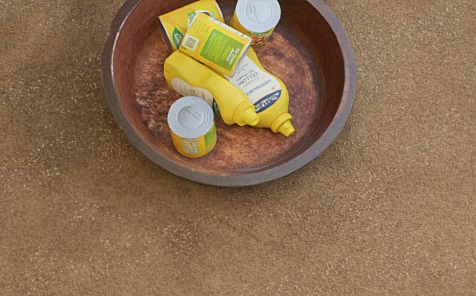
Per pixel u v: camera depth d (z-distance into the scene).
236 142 2.135
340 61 2.105
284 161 2.102
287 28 2.200
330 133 2.043
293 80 2.170
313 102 2.155
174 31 2.116
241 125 2.046
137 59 2.173
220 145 2.133
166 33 2.126
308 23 2.169
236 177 2.028
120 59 2.126
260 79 2.113
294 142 2.132
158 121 2.147
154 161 2.042
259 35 2.110
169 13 2.139
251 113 2.028
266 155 2.125
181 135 2.029
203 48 2.052
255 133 2.140
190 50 2.063
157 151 2.044
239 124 2.040
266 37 2.147
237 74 2.115
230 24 2.170
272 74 2.175
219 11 2.130
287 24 2.199
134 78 2.163
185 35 2.051
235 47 2.048
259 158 2.124
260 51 2.189
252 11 2.094
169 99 2.160
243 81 2.111
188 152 2.097
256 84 2.109
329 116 2.107
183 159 2.119
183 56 2.080
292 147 2.128
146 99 2.158
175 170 2.036
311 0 2.130
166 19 2.125
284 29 2.201
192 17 2.124
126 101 2.120
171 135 2.138
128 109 2.113
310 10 2.143
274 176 2.027
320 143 2.038
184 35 2.051
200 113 2.041
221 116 2.052
